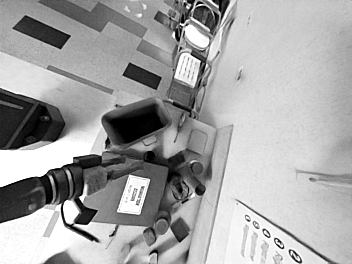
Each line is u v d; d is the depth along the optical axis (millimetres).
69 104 359
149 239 334
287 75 248
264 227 189
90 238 295
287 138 206
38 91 337
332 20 191
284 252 153
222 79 678
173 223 372
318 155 156
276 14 357
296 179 169
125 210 306
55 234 277
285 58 268
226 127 418
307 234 141
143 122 387
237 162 319
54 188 110
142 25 1425
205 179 438
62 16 1131
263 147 251
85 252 291
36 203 97
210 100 782
